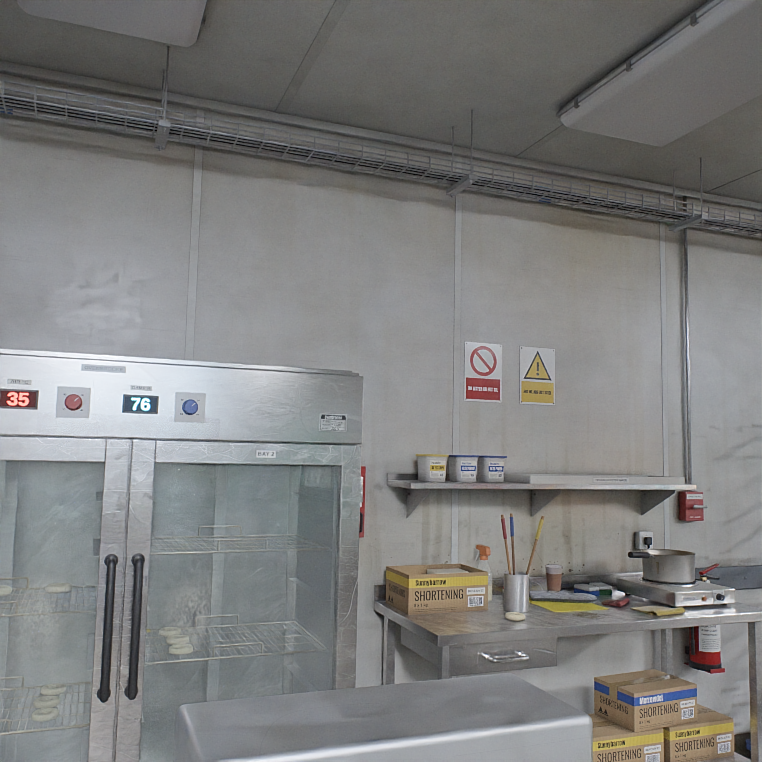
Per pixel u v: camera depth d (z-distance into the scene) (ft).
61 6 7.664
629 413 12.488
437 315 11.343
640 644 12.181
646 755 10.153
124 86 9.847
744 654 12.946
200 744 1.460
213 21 8.368
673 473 12.716
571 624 9.344
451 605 9.909
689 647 12.281
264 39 8.711
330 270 10.780
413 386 11.101
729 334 13.434
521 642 9.117
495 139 11.320
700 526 12.831
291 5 8.035
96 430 6.896
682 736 10.395
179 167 10.118
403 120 10.745
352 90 9.889
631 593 11.239
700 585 11.007
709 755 10.546
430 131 11.091
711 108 9.568
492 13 8.099
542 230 12.164
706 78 8.820
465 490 11.268
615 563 12.136
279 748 1.449
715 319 13.344
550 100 10.044
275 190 10.581
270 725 1.570
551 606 10.406
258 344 10.308
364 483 10.409
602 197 12.210
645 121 9.978
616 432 12.360
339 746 1.472
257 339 10.308
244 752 1.426
